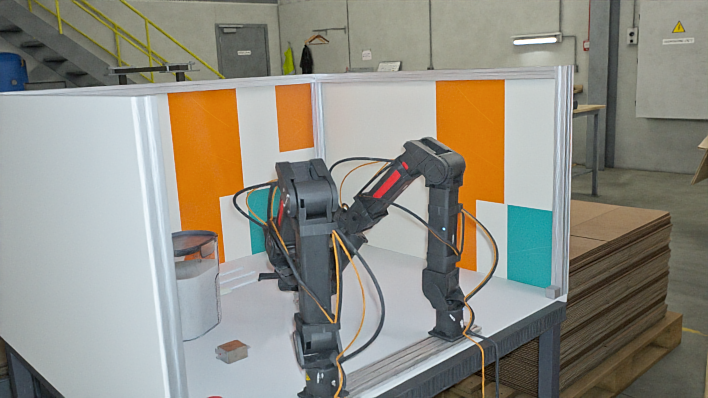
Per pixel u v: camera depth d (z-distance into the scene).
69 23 9.050
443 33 8.962
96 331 1.091
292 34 11.340
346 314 1.629
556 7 7.691
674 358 2.835
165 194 0.884
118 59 9.588
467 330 1.397
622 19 7.154
